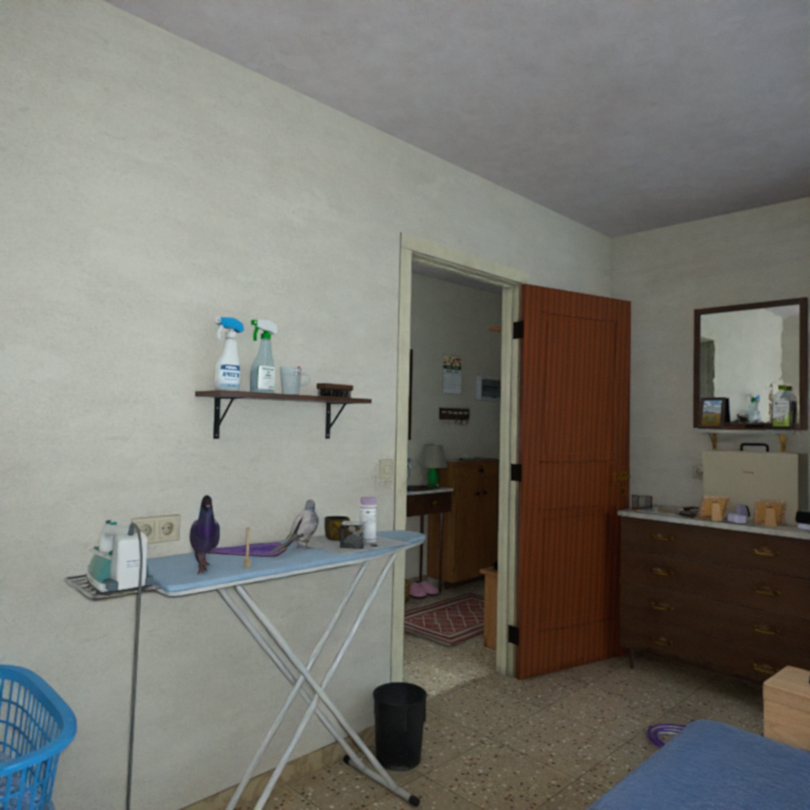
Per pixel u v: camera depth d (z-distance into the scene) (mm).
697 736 1569
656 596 3235
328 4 1818
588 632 3411
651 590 3254
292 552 1966
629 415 3602
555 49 2011
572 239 3658
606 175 3005
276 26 1924
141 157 1898
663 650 3198
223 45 2028
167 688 1940
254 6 1833
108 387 1825
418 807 2110
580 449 3413
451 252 2882
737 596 2963
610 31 1913
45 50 1717
